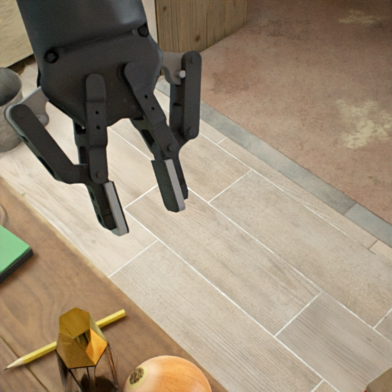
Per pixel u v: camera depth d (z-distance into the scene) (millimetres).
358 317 1656
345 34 2483
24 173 2021
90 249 1817
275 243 1819
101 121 397
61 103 392
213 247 1814
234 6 2417
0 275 686
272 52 2415
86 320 517
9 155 2076
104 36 376
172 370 539
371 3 2623
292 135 2112
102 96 393
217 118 2175
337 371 1558
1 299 679
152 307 1687
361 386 1531
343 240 1821
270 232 1845
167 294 1713
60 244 726
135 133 2133
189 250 1808
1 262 694
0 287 689
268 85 2286
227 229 1856
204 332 1635
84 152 419
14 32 2247
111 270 1768
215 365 1574
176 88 437
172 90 443
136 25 388
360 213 1886
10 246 708
